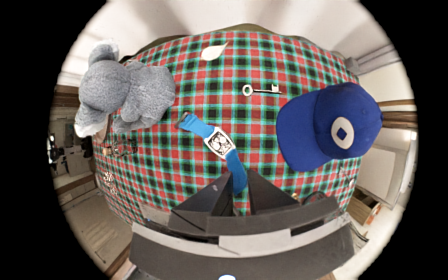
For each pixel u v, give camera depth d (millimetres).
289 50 197
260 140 219
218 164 227
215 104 217
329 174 219
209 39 202
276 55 200
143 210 244
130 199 256
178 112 221
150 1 56
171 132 226
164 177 237
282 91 208
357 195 845
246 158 224
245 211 236
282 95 209
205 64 209
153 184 241
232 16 163
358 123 101
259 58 203
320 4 57
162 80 165
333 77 195
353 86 110
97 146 250
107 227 374
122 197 260
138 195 250
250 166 225
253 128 218
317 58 193
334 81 196
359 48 100
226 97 215
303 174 222
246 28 879
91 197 582
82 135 54
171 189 239
